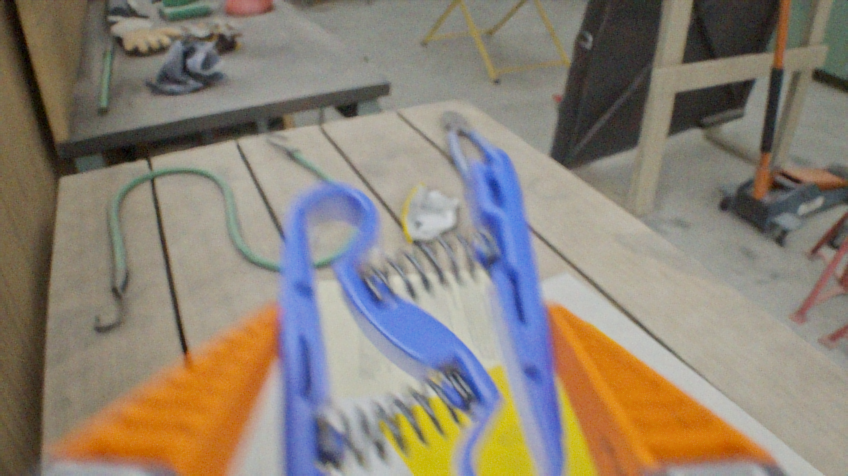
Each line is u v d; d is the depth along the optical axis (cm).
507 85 353.6
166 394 12.6
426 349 16.8
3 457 41.6
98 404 44.5
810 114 325.0
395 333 17.0
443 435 16.6
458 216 67.7
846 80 358.3
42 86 80.8
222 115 95.3
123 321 52.7
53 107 82.9
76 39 122.5
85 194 72.2
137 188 73.4
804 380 46.5
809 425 42.6
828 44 355.8
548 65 386.2
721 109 284.6
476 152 81.4
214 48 118.8
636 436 11.0
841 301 187.2
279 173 76.4
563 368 16.1
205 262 60.4
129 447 10.8
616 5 204.9
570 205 69.8
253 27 138.2
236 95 100.2
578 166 255.8
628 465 10.8
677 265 59.9
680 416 11.7
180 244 63.0
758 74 220.5
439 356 16.7
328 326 52.4
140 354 49.2
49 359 48.3
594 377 13.5
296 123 306.9
